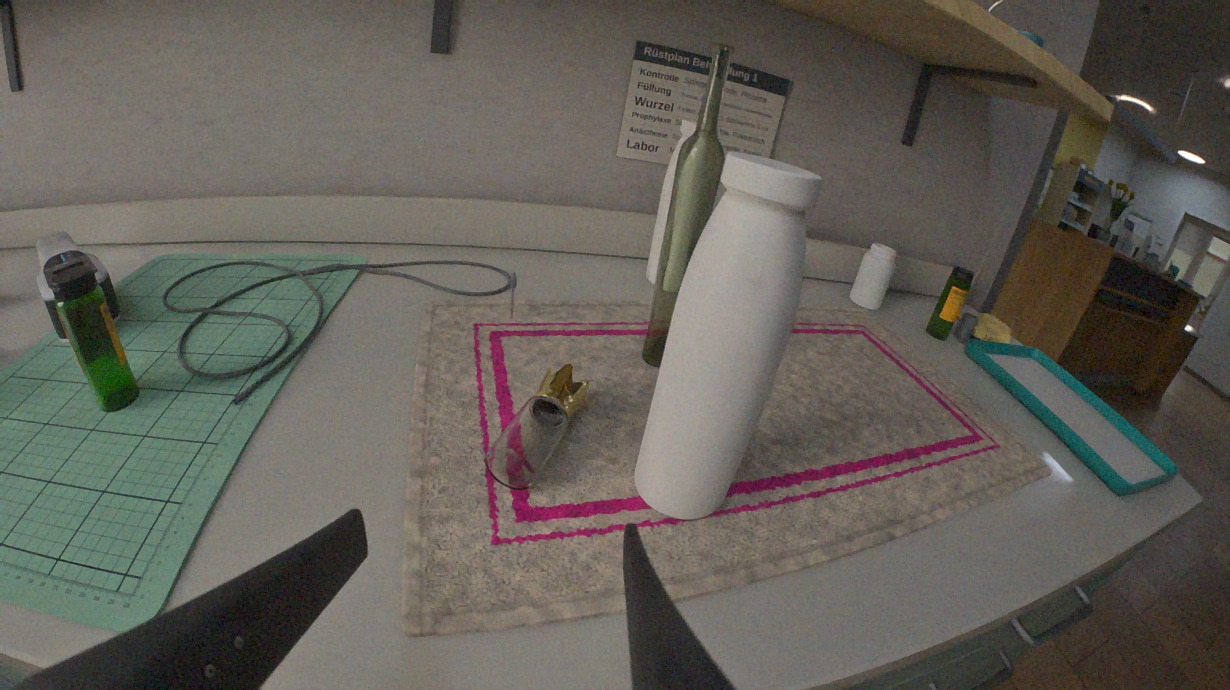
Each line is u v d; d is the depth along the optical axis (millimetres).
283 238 510
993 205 695
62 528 154
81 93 362
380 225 530
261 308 374
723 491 251
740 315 190
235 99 436
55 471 178
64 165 399
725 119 563
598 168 578
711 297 194
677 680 63
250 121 455
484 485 257
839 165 621
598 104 534
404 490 247
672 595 215
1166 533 1449
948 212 689
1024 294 2531
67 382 237
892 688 325
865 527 266
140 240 459
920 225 695
